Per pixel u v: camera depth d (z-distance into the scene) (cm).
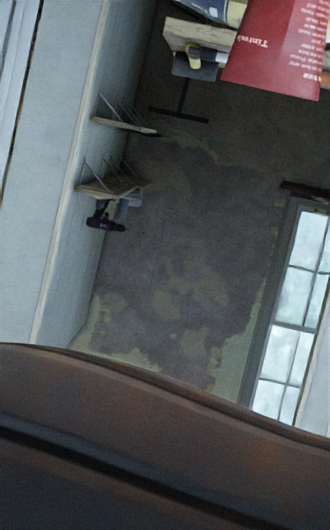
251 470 5.6
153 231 700.8
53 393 6.0
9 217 380.8
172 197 697.4
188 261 702.2
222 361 709.7
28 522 5.6
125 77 600.9
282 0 75.7
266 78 77.6
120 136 652.3
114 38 509.5
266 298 715.1
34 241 381.5
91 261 655.0
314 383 383.5
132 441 5.8
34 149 377.4
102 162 581.5
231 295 703.8
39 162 377.9
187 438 5.8
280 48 76.9
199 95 688.3
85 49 372.2
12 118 376.4
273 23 76.3
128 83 625.4
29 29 372.3
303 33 76.7
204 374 711.3
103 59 487.3
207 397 6.3
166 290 705.3
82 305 663.7
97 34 371.0
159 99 689.8
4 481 5.7
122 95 607.5
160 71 687.5
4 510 5.6
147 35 673.3
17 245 382.0
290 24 76.3
